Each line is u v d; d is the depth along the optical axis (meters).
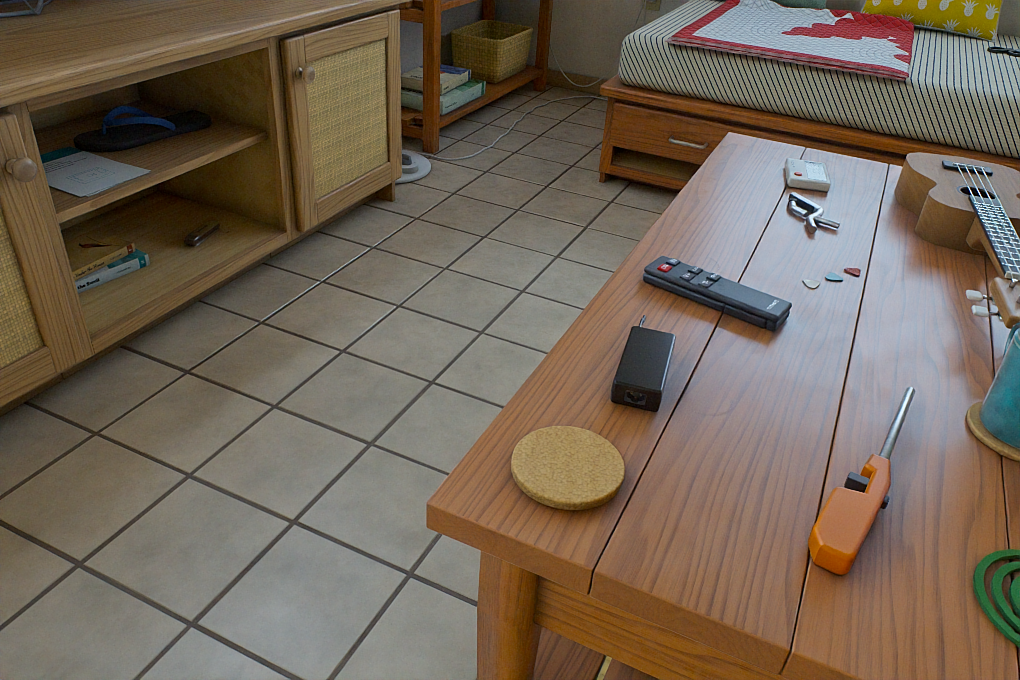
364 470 1.273
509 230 2.062
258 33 1.457
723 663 0.633
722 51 2.042
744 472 0.676
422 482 1.258
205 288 1.572
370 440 1.334
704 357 0.822
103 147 1.492
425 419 1.391
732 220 1.125
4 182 1.115
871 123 1.959
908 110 1.908
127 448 1.281
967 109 1.854
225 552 1.115
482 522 0.608
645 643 0.663
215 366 1.481
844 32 2.284
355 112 1.839
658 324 0.872
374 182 1.984
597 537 0.603
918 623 0.555
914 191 1.187
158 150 1.526
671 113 2.159
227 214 1.809
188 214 1.796
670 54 2.088
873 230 1.128
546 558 0.591
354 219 2.057
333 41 1.681
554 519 0.615
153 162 1.474
